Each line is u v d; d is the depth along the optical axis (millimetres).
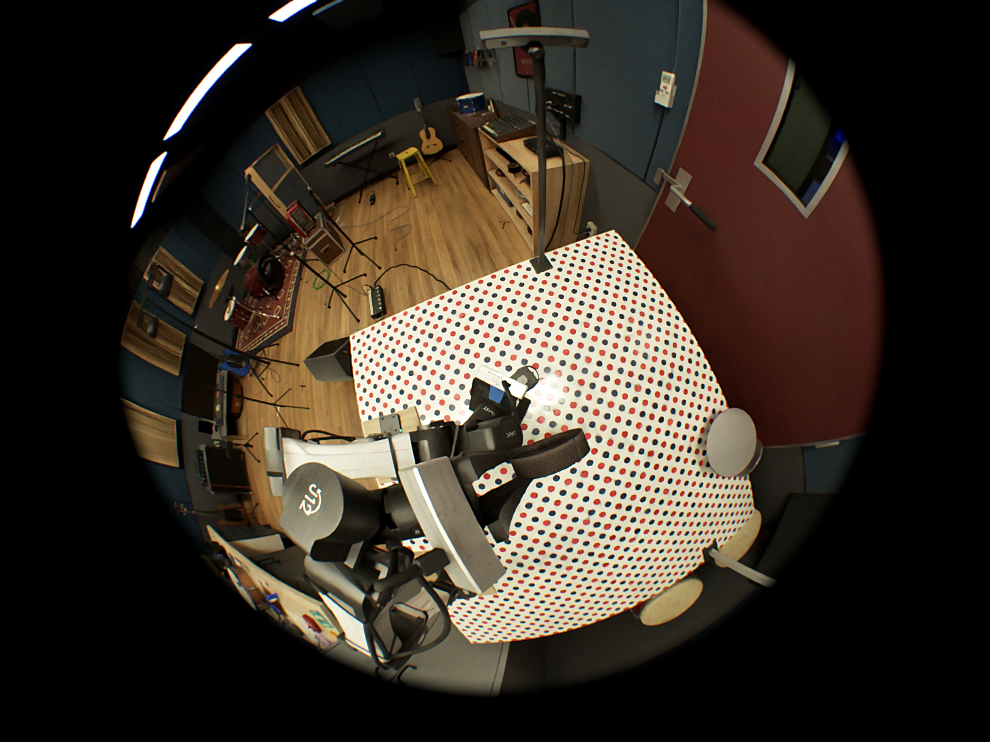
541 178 429
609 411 510
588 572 299
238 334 2094
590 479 439
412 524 118
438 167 2770
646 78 416
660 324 586
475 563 70
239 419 1398
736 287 486
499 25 765
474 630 195
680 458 407
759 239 340
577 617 199
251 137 1160
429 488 91
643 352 560
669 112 450
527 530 397
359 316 1785
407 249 2049
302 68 863
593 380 553
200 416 445
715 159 366
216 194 1302
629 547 315
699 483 352
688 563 212
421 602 156
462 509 93
